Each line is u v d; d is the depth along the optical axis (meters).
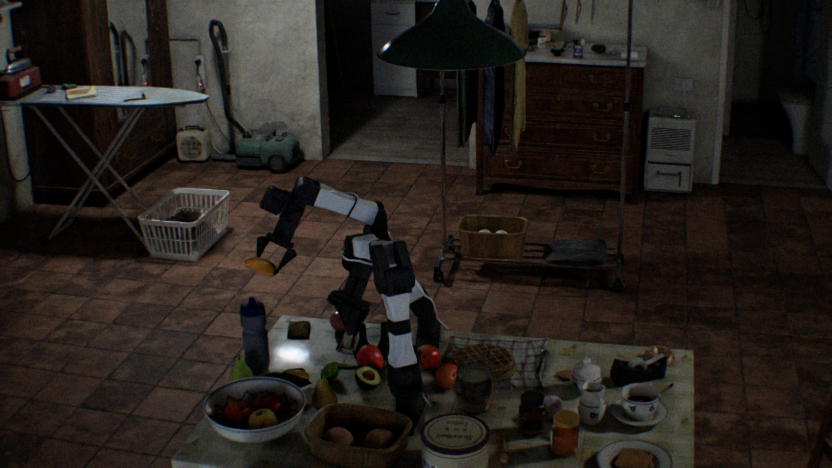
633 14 6.464
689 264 5.548
